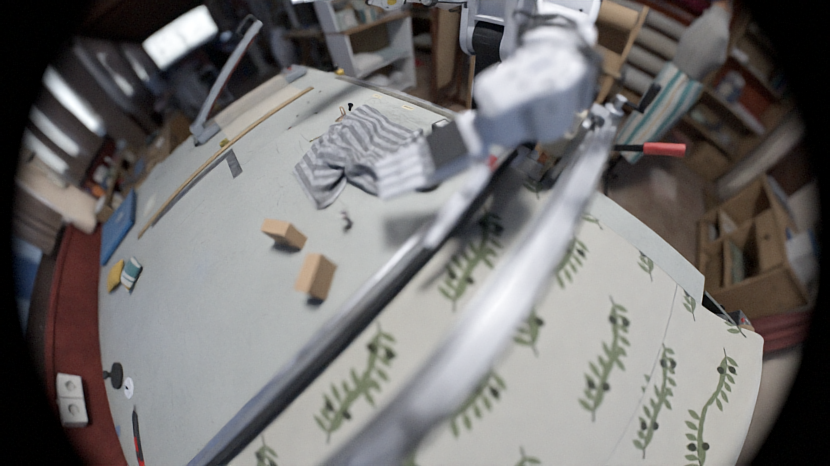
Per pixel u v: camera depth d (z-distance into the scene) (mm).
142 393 270
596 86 182
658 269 328
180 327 355
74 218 416
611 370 265
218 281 405
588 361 279
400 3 470
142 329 352
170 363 314
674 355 249
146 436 218
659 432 191
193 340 341
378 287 328
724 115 995
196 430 250
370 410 282
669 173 1500
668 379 233
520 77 181
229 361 322
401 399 158
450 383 161
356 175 477
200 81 2743
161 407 262
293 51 2727
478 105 796
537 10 232
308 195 487
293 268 406
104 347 317
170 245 473
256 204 500
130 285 398
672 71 583
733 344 190
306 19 1943
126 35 1639
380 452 137
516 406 265
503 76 192
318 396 292
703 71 443
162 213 546
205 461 190
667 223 1262
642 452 184
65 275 304
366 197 473
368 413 280
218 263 427
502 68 194
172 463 201
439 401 154
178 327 355
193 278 414
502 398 274
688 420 175
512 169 474
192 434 244
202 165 628
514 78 184
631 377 251
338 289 380
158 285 412
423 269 381
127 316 370
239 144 659
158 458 198
